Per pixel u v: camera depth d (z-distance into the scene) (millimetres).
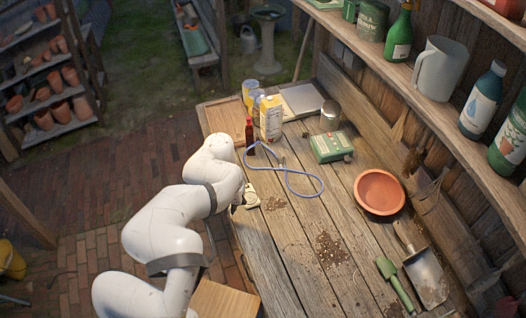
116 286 414
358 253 919
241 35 3410
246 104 1382
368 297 819
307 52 3315
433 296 794
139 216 470
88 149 2412
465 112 554
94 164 2297
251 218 1008
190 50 2643
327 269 886
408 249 873
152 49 3524
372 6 767
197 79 2689
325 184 1099
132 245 439
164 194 537
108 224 1933
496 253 674
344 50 1152
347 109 1317
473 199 752
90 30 2515
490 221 690
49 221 1904
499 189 479
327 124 1245
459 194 811
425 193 941
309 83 1506
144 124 2609
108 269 1709
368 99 1159
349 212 1021
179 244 434
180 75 3111
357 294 828
